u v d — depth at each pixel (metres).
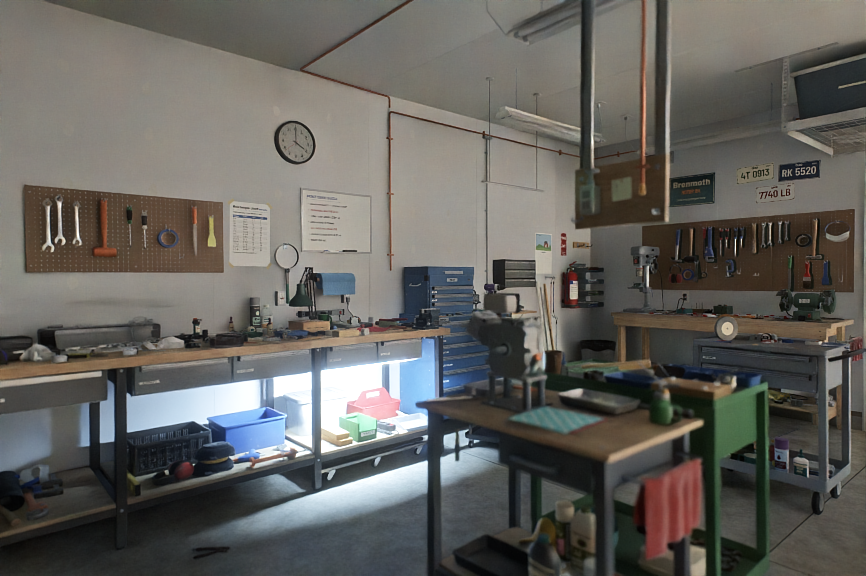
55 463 3.010
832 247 4.593
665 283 5.662
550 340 5.881
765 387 2.067
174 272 3.367
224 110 3.583
